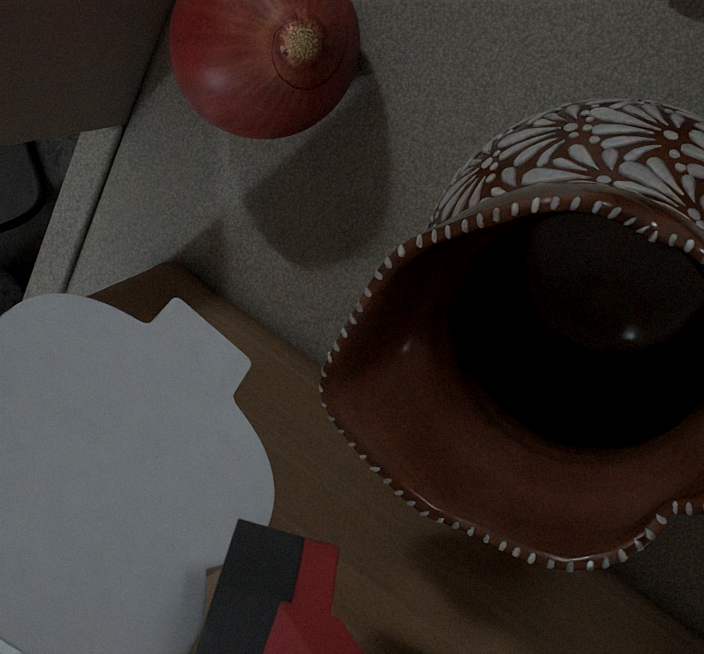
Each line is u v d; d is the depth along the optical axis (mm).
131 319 162
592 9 351
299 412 391
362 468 380
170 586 131
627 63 352
